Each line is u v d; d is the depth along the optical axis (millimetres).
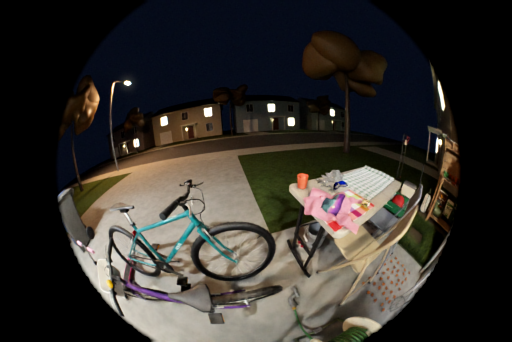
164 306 356
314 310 442
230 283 782
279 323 387
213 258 1043
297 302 560
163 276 683
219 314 361
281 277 831
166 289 552
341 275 689
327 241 1137
